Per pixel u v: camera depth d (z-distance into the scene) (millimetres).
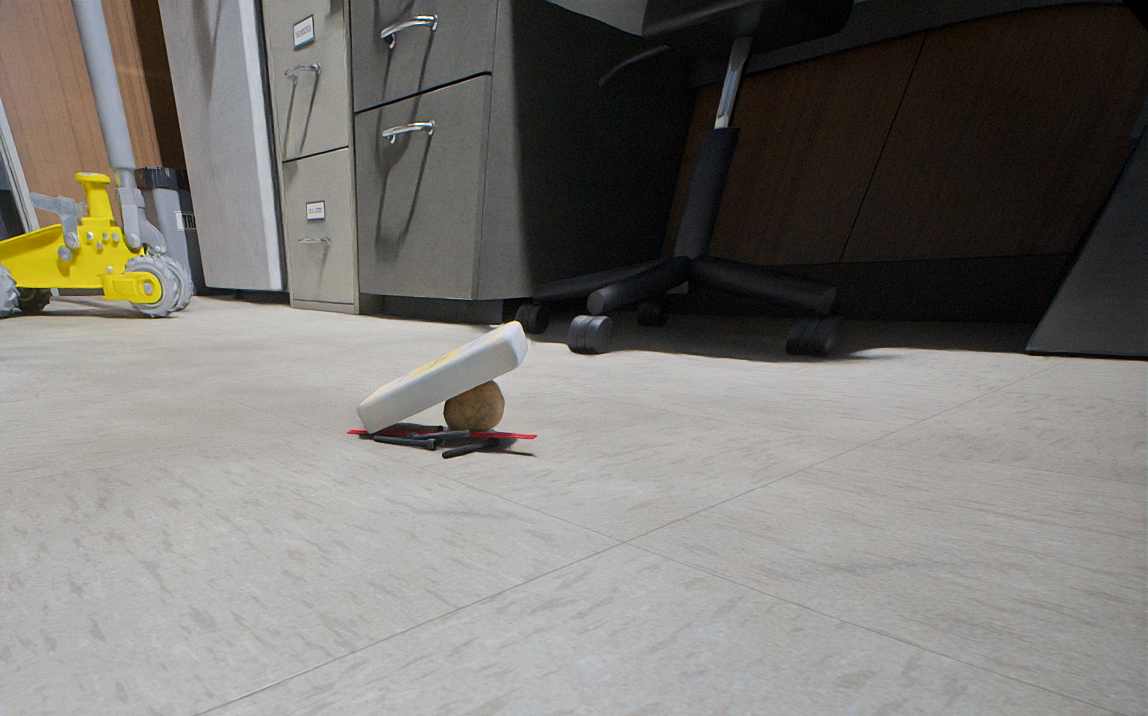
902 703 191
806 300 833
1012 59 1039
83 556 290
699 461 422
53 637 227
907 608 242
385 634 228
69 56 2171
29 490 375
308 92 1471
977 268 1137
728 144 898
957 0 1032
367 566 279
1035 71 1025
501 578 268
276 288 1909
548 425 516
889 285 1232
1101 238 718
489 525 321
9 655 217
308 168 1563
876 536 305
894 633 226
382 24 1206
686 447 453
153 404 601
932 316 1199
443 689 199
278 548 297
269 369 793
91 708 191
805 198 1294
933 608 242
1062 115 1018
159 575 272
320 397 627
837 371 738
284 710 190
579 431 497
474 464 418
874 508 339
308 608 245
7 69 2097
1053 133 1031
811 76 1233
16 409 580
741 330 1172
